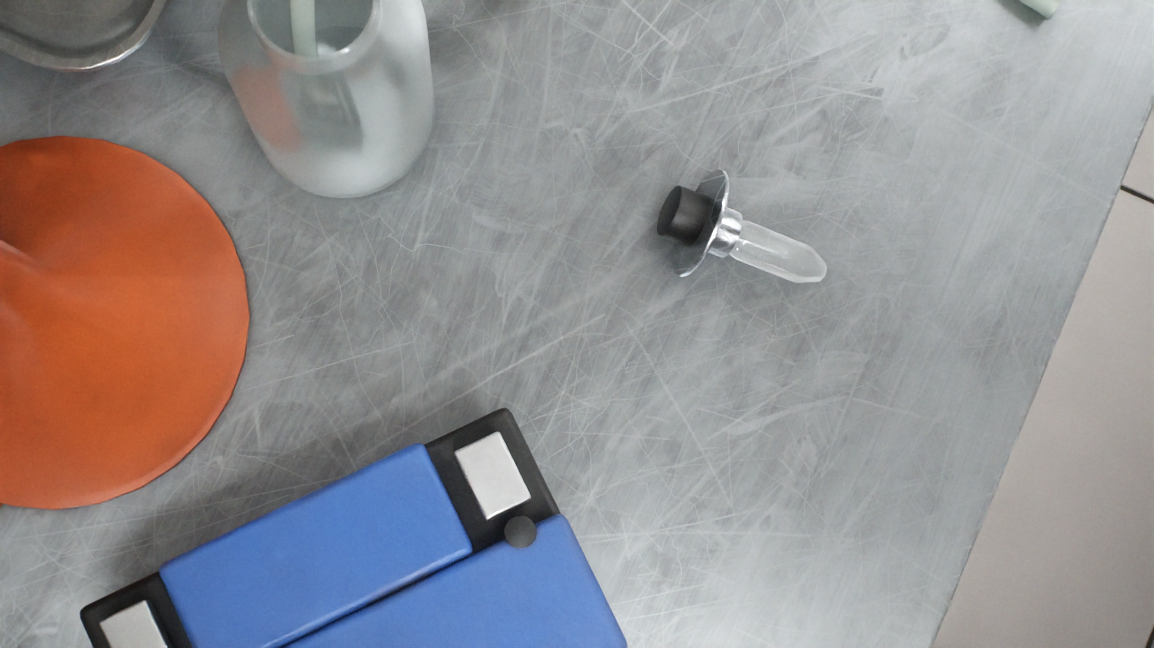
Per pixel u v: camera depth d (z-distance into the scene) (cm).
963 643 159.3
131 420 66.5
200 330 67.7
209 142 70.7
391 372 69.7
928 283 71.4
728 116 72.0
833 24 72.8
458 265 70.5
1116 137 72.7
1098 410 163.1
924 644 69.3
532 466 60.7
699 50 72.3
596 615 58.4
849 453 70.2
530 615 58.2
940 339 71.1
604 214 71.1
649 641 68.7
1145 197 166.5
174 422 67.7
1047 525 161.2
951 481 70.3
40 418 65.1
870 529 69.8
